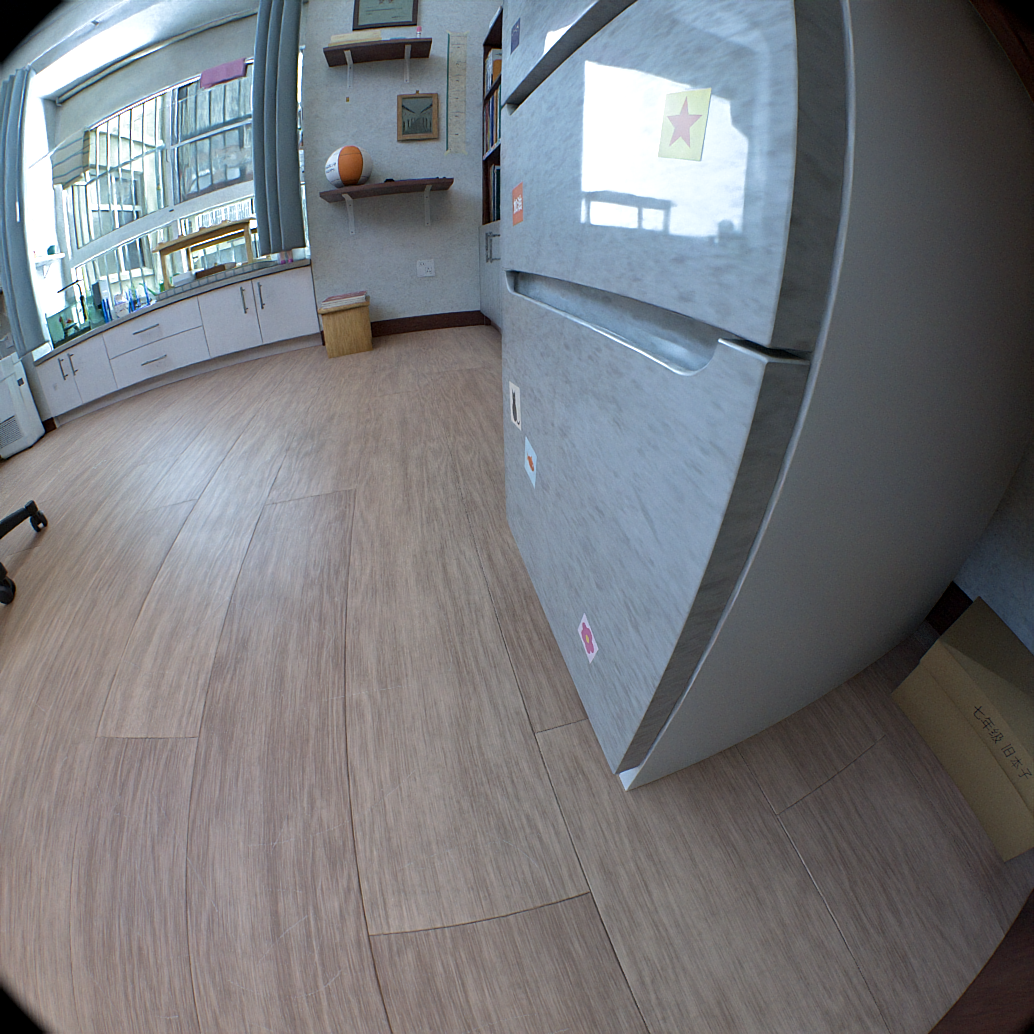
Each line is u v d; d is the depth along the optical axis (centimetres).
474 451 85.6
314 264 155.6
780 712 35.4
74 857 16.5
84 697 32.8
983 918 12.2
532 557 44.0
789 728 37.4
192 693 38.0
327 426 98.0
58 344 117.6
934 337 11.4
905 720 35.2
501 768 35.7
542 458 34.2
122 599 48.0
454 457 83.5
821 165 6.8
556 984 19.5
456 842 29.7
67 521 64.7
